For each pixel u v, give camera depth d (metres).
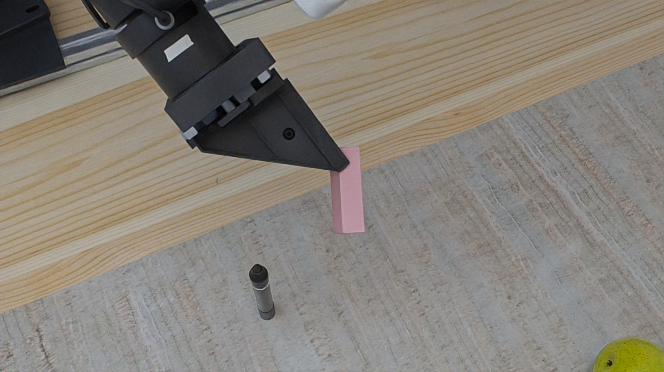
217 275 0.690
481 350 0.665
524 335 0.672
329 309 0.678
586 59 0.821
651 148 0.769
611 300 0.690
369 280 0.692
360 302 0.682
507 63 0.815
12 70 0.748
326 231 0.714
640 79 0.809
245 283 0.687
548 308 0.685
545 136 0.772
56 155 0.745
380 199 0.732
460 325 0.675
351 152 0.464
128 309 0.672
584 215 0.730
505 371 0.657
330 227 0.716
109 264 0.693
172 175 0.738
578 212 0.732
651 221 0.730
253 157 0.437
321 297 0.683
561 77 0.809
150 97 0.781
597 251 0.713
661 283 0.700
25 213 0.715
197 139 0.438
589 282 0.698
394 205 0.729
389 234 0.715
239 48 0.437
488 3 0.854
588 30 0.840
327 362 0.656
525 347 0.667
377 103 0.786
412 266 0.700
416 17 0.841
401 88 0.795
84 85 0.785
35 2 0.777
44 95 0.778
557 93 0.799
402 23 0.837
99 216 0.715
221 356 0.655
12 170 0.736
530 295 0.690
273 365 0.653
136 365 0.649
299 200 0.729
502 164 0.755
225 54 0.428
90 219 0.714
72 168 0.739
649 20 0.850
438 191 0.738
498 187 0.742
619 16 0.851
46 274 0.687
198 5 0.420
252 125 0.439
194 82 0.421
